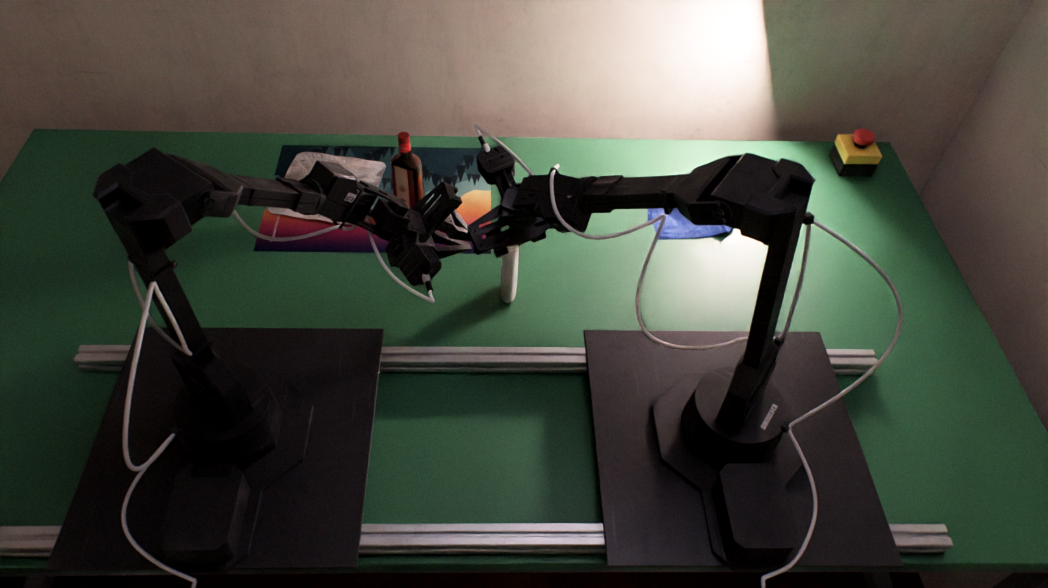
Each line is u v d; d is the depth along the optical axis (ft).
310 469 3.474
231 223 4.646
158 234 2.541
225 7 4.836
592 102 5.391
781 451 3.577
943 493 3.630
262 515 3.326
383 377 3.954
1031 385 4.814
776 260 2.754
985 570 3.564
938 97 5.394
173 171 2.567
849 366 3.995
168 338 2.967
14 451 3.621
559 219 3.148
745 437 3.344
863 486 3.507
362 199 3.417
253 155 5.062
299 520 3.316
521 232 3.733
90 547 3.215
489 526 3.346
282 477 3.444
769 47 5.083
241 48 5.051
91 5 4.821
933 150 5.745
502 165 3.672
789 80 5.275
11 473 3.548
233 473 3.258
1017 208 4.960
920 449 3.779
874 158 4.995
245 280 4.353
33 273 4.338
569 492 3.569
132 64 5.134
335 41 5.018
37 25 4.920
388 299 4.295
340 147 5.143
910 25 4.978
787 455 3.564
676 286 4.427
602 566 3.385
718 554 3.246
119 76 5.202
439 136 5.255
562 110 5.439
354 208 3.395
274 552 3.223
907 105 5.441
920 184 5.995
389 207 3.536
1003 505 3.600
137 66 5.146
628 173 5.064
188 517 3.126
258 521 3.308
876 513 3.423
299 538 3.265
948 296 4.442
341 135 5.228
